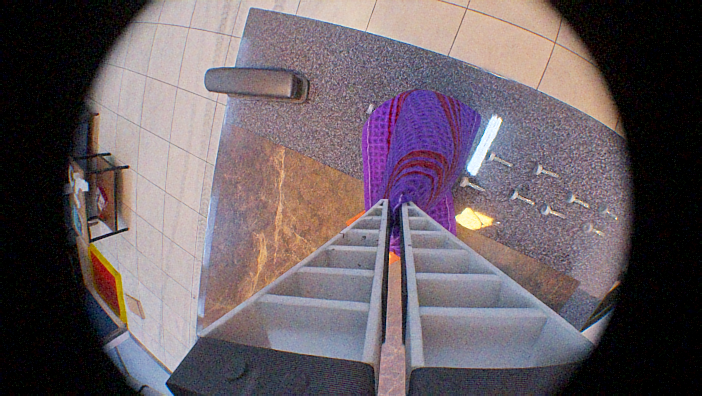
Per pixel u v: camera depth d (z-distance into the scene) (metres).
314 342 0.065
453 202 0.312
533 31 0.899
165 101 1.656
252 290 0.467
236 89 0.314
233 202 0.431
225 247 0.464
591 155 0.246
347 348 0.064
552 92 0.935
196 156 1.664
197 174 1.696
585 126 0.242
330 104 0.335
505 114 0.270
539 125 0.260
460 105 0.259
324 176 0.361
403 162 0.158
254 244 0.437
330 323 0.061
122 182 2.072
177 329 2.313
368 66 0.307
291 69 0.341
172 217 1.904
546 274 0.291
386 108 0.300
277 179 0.390
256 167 0.398
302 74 0.338
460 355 0.059
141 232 2.127
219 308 0.517
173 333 2.368
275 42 0.340
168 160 1.773
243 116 0.385
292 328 0.065
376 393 0.052
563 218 0.268
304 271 0.074
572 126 0.247
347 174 0.350
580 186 0.258
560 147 0.257
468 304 0.068
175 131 1.682
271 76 0.302
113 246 2.421
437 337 0.057
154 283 2.254
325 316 0.061
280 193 0.394
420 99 0.244
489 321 0.053
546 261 0.289
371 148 0.317
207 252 0.488
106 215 2.061
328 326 0.062
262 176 0.398
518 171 0.279
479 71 0.268
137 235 2.166
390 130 0.305
